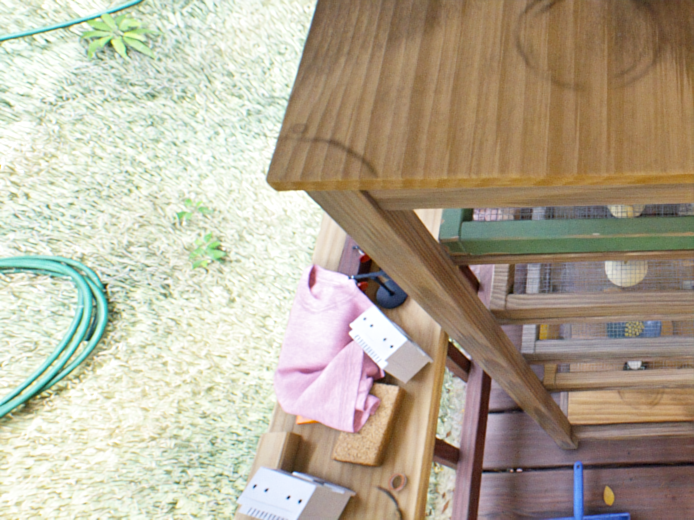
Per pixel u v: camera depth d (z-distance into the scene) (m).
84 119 3.247
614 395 1.632
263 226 2.965
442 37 0.516
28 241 2.931
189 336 2.727
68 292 2.848
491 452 1.725
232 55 3.407
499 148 0.469
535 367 1.828
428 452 0.981
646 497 1.681
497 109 0.485
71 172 3.075
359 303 1.042
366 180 0.457
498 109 0.485
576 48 0.513
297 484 0.840
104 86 3.287
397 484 0.952
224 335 2.758
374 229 0.546
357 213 0.520
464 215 0.693
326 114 0.480
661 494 1.684
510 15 0.527
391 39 0.514
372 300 1.078
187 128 3.201
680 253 0.716
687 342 1.072
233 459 2.520
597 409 1.616
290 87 3.334
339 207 0.511
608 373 1.266
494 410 1.784
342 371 0.979
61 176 3.090
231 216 3.000
